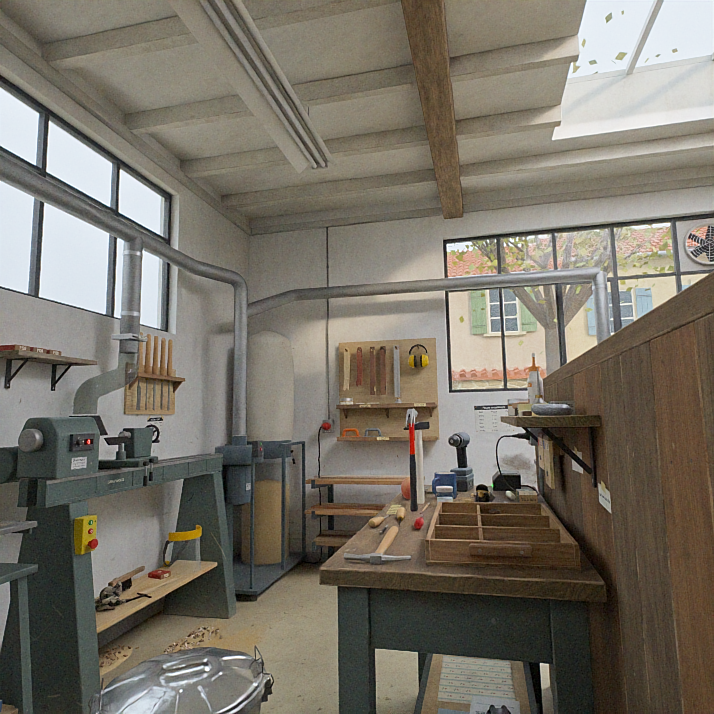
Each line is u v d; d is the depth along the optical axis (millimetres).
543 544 1006
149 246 2930
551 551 1002
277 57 2601
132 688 1271
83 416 2437
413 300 4234
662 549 680
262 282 4572
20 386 2285
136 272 2796
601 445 1002
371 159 3637
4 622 2164
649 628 754
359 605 1043
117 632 2790
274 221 4615
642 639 793
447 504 1504
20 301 2305
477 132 3136
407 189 4126
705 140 3374
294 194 4021
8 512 2202
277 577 3570
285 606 3187
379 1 2139
